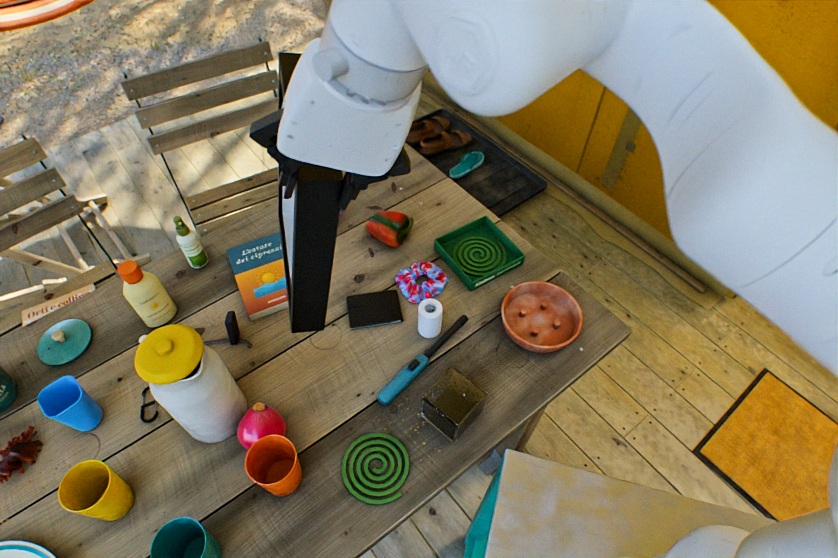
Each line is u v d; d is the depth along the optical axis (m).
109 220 2.226
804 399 1.681
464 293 1.051
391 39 0.300
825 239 0.204
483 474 1.554
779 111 0.218
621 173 2.032
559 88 2.073
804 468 1.534
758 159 0.213
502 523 0.783
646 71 0.300
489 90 0.246
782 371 1.751
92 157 2.494
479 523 1.171
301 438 0.869
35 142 1.218
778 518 1.448
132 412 0.899
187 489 0.818
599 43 0.279
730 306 1.920
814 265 0.208
